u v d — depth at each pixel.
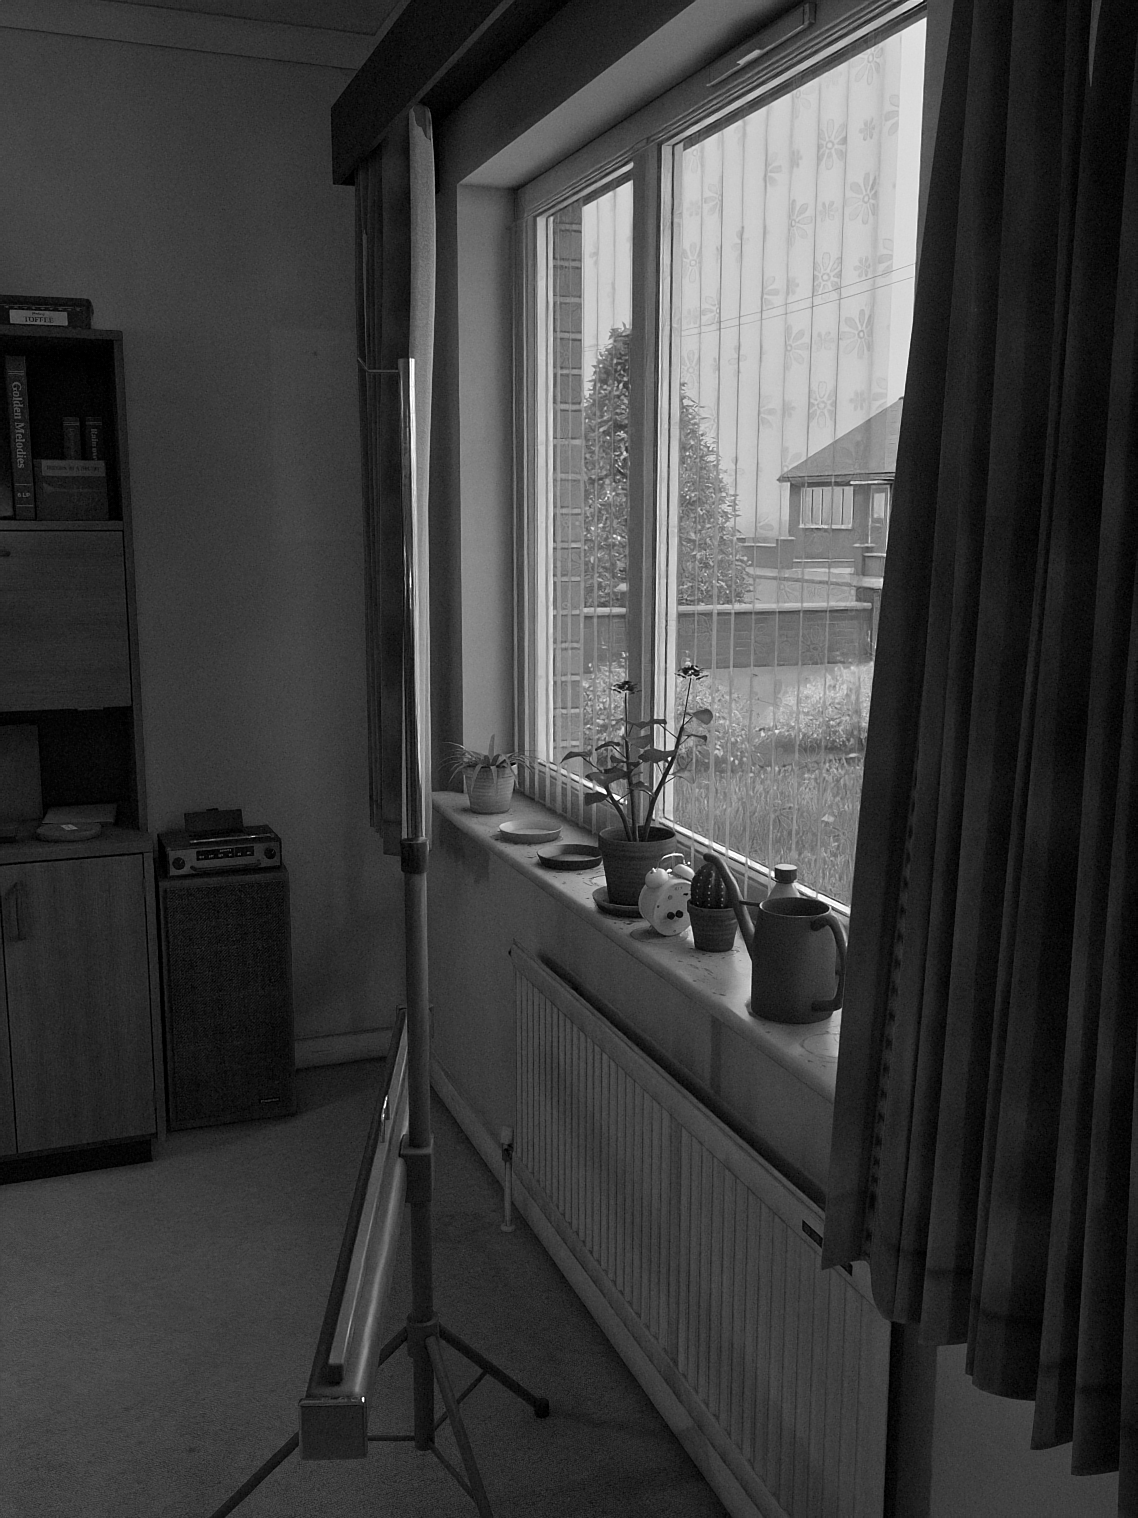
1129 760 0.941
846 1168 1.306
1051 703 1.006
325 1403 1.311
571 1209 2.430
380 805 3.045
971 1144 1.154
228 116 3.192
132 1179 3.015
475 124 2.765
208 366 3.263
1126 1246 1.012
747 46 1.977
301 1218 2.850
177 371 3.240
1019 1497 1.404
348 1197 2.937
